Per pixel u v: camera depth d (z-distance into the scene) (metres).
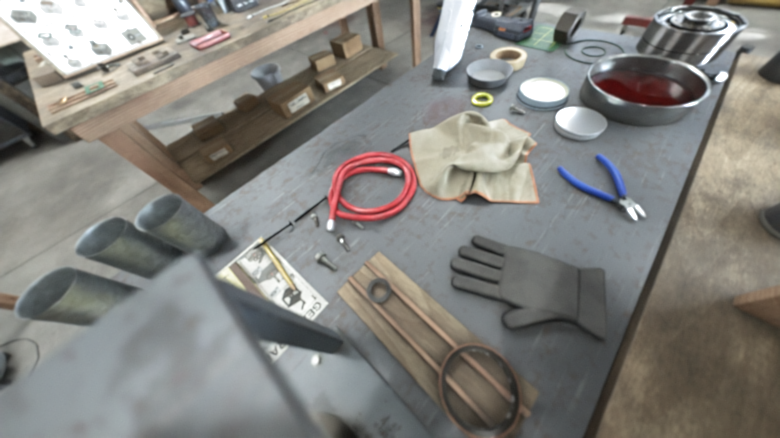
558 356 0.319
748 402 0.275
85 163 2.246
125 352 0.114
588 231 0.410
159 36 1.214
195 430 0.095
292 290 0.411
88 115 0.920
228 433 0.093
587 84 0.575
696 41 0.554
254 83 2.766
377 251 0.434
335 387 0.322
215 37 1.172
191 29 1.297
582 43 0.757
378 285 0.390
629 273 0.366
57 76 1.070
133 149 1.136
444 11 0.628
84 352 0.116
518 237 0.419
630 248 0.386
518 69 0.714
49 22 1.024
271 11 1.315
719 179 0.437
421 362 0.324
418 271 0.405
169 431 0.095
